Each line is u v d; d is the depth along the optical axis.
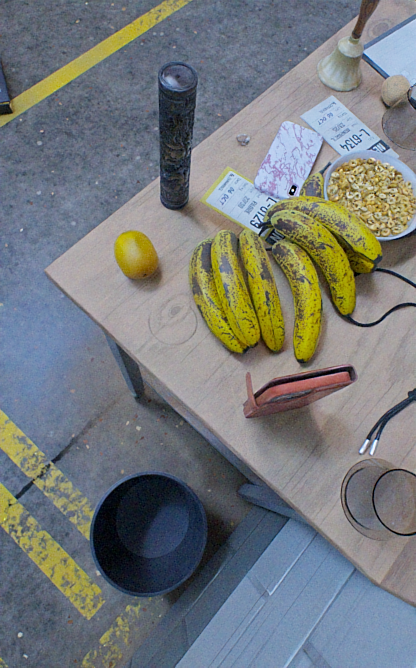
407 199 0.617
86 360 1.513
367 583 0.555
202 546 1.058
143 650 1.189
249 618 0.774
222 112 1.923
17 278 1.586
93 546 1.037
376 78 0.764
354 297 0.575
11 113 1.814
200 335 0.581
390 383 0.584
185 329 0.582
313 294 0.548
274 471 0.534
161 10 2.089
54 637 1.246
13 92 1.852
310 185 0.629
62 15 2.018
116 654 1.247
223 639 0.798
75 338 1.534
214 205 0.647
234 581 0.996
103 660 1.239
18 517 1.335
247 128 0.702
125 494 1.381
